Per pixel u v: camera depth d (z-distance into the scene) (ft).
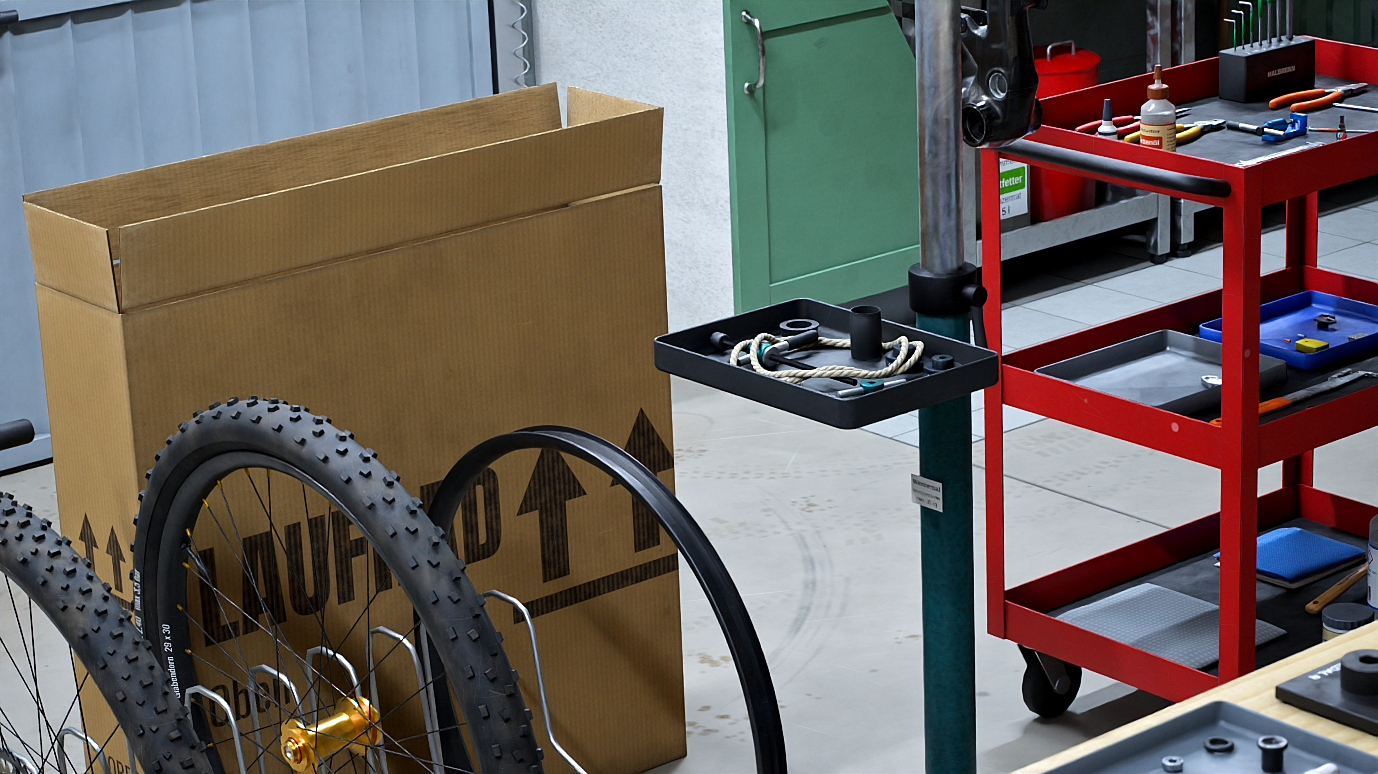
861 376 11.257
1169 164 12.813
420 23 19.416
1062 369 14.045
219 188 12.811
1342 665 7.091
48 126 17.951
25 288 18.068
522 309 13.070
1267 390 13.854
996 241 13.667
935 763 12.261
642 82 19.272
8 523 9.954
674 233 19.359
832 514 17.037
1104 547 16.411
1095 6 23.249
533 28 19.995
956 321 11.722
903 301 20.205
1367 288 14.827
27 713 14.921
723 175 18.876
